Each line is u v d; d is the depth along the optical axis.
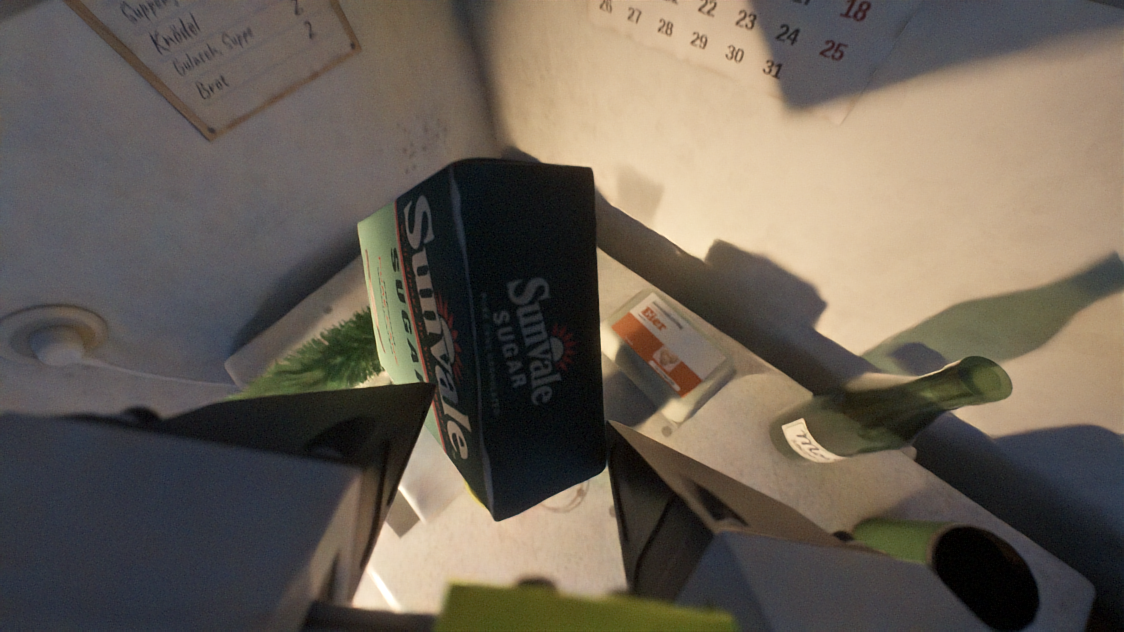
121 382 0.522
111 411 0.535
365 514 0.063
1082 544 0.480
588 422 0.108
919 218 0.348
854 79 0.307
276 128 0.482
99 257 0.429
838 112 0.330
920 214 0.345
